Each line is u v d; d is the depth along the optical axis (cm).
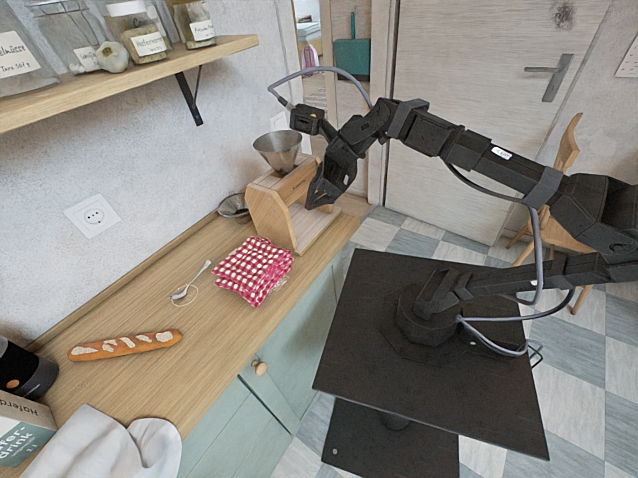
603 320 143.1
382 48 153.8
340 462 113.3
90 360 59.5
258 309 64.7
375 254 82.2
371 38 153.7
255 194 67.1
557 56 112.7
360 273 77.8
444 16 128.5
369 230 211.4
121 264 73.8
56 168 56.5
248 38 59.2
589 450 108.2
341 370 59.6
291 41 93.1
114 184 66.0
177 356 58.6
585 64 110.9
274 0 83.9
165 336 60.0
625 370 126.0
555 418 116.5
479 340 56.9
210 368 55.9
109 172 64.3
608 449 107.7
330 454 115.6
